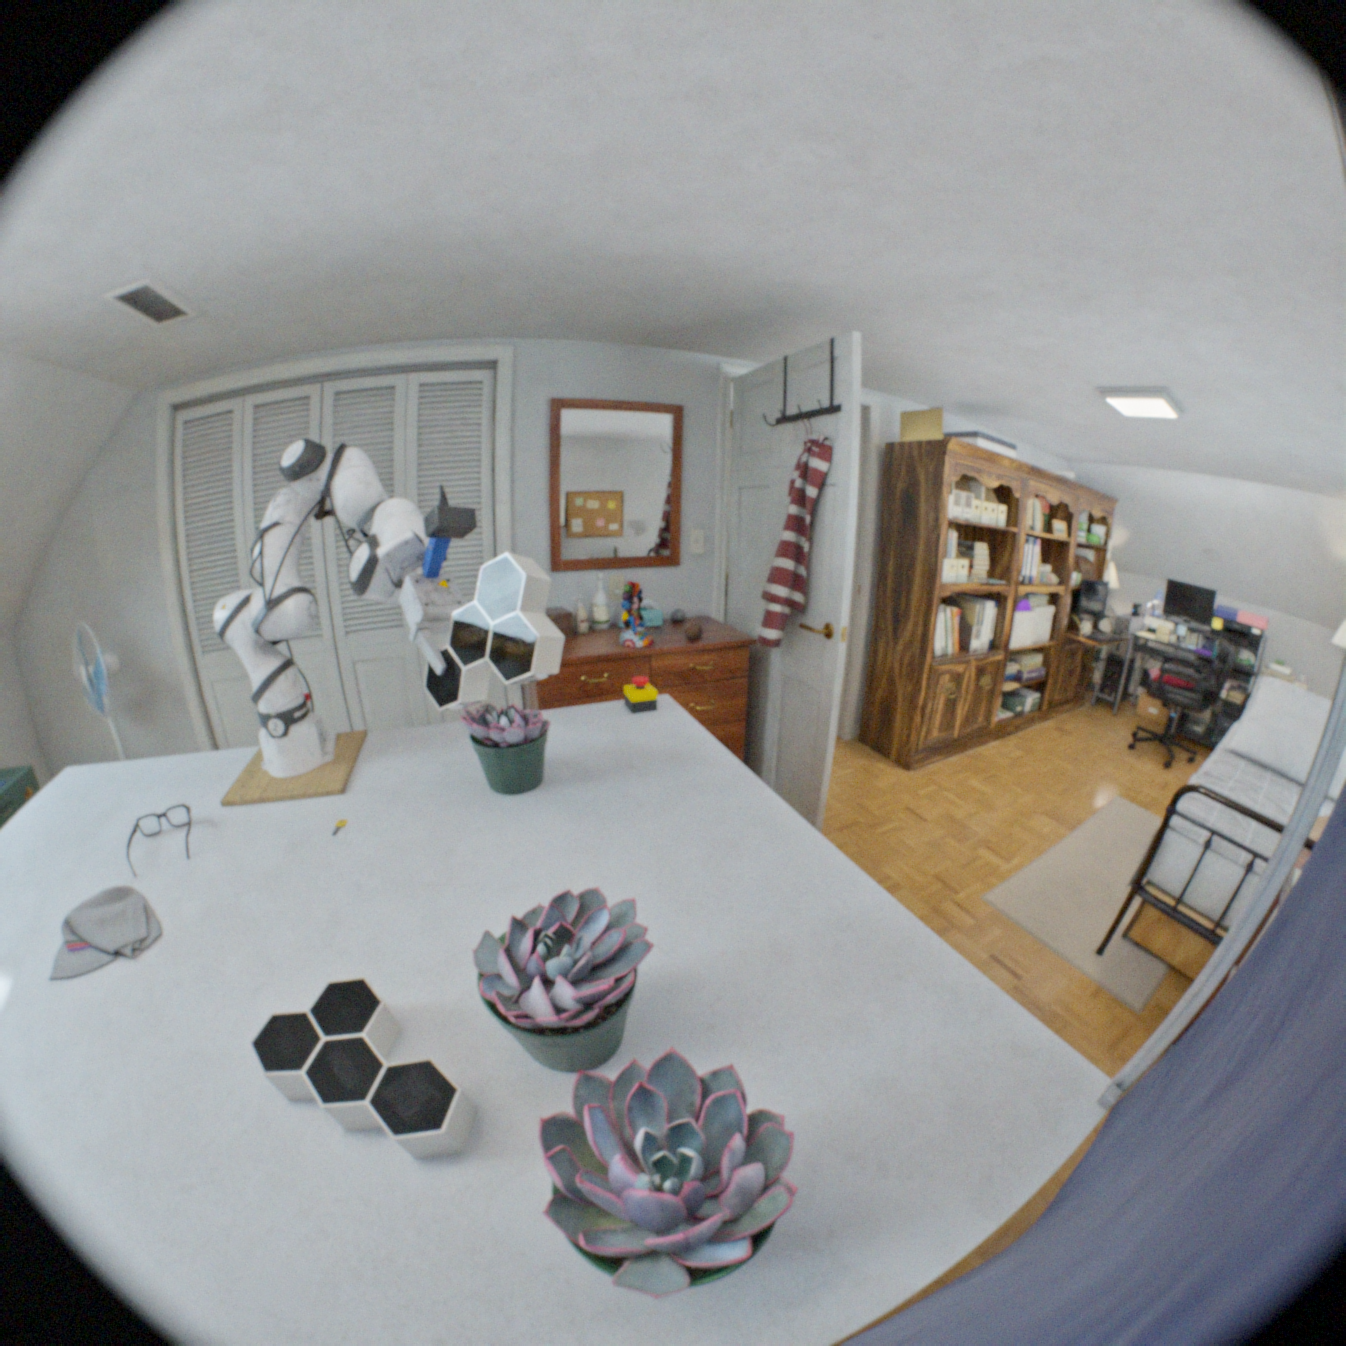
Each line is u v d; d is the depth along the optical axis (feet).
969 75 1.068
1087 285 2.810
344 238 2.350
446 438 5.817
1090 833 6.617
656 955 1.795
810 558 6.023
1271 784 4.124
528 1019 1.048
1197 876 3.386
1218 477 7.572
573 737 3.671
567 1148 0.715
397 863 2.139
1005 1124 0.977
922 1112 1.089
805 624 5.998
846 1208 0.819
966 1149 0.930
